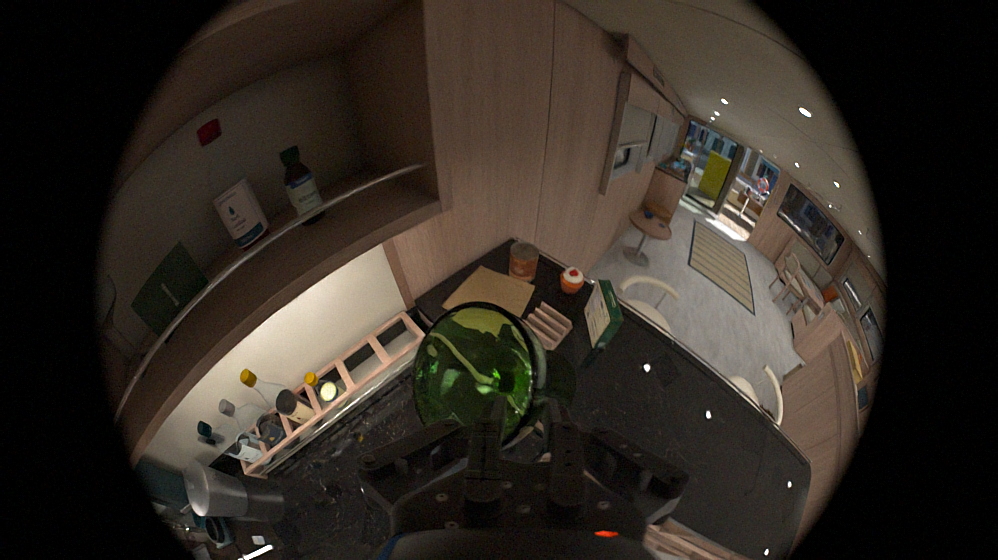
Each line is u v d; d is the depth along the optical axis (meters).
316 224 0.243
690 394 0.475
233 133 0.152
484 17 0.289
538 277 0.769
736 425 0.377
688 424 0.422
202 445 0.237
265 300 0.160
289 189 0.198
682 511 0.273
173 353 0.102
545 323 0.644
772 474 0.215
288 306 0.397
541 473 0.074
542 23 0.368
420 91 0.171
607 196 1.523
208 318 0.142
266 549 0.182
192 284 0.146
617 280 2.174
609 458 0.405
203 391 0.248
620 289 0.904
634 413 0.468
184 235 0.152
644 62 0.643
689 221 3.215
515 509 0.055
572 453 0.078
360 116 0.281
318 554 0.244
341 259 0.208
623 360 0.566
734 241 2.973
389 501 0.058
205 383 0.253
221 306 0.154
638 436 0.428
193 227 0.164
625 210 2.211
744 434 0.350
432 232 0.623
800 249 1.832
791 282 1.584
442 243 0.674
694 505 0.273
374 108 0.241
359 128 0.307
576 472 0.066
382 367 0.547
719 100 0.766
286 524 0.275
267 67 0.109
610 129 1.009
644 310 0.989
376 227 0.225
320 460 0.437
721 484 0.282
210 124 0.079
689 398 0.468
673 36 0.299
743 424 0.371
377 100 0.225
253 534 0.197
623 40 0.540
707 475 0.315
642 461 0.070
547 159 0.793
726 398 0.441
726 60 0.238
